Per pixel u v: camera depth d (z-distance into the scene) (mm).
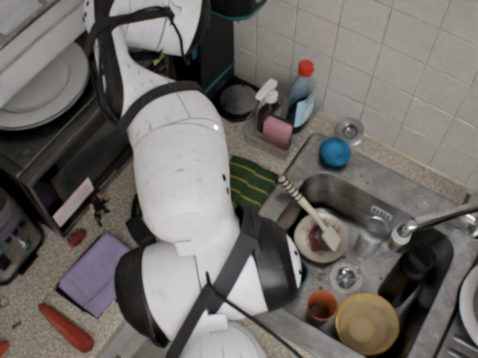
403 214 1172
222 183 542
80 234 1117
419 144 1195
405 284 1054
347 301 1146
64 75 1038
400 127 1193
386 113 1184
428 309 1044
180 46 725
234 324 549
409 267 1020
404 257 1044
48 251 1117
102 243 1100
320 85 1245
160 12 684
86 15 686
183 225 518
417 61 1015
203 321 541
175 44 725
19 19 776
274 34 1200
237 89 1340
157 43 720
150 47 730
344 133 1288
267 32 1208
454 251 1110
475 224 1095
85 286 1055
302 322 1031
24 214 1019
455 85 1000
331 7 1038
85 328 1024
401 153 1254
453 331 1018
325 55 1159
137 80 590
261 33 1223
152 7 659
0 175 1008
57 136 981
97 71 649
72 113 1007
